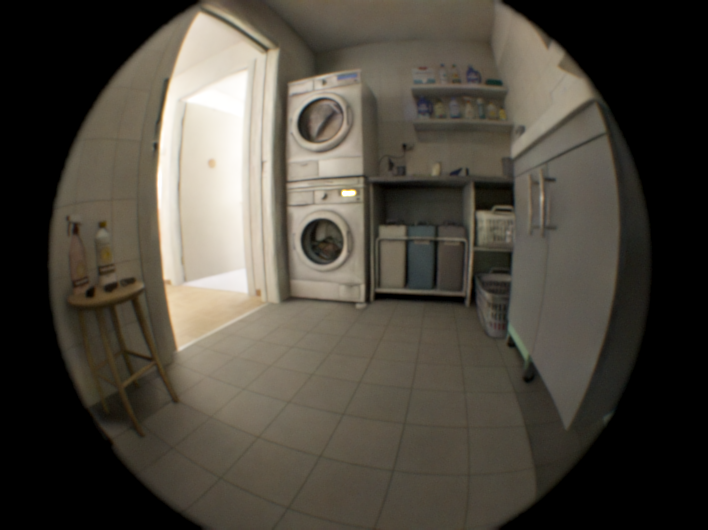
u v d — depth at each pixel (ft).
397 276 6.513
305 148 6.147
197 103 8.456
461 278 6.073
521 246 2.283
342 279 6.506
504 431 2.098
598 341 0.864
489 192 6.881
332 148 6.063
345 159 6.008
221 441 2.094
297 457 2.018
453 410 2.589
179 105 7.340
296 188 6.632
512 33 3.681
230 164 10.136
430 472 1.780
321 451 2.111
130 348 2.774
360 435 2.330
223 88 9.302
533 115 4.364
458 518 1.196
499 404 2.545
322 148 5.974
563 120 1.085
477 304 5.619
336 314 5.816
